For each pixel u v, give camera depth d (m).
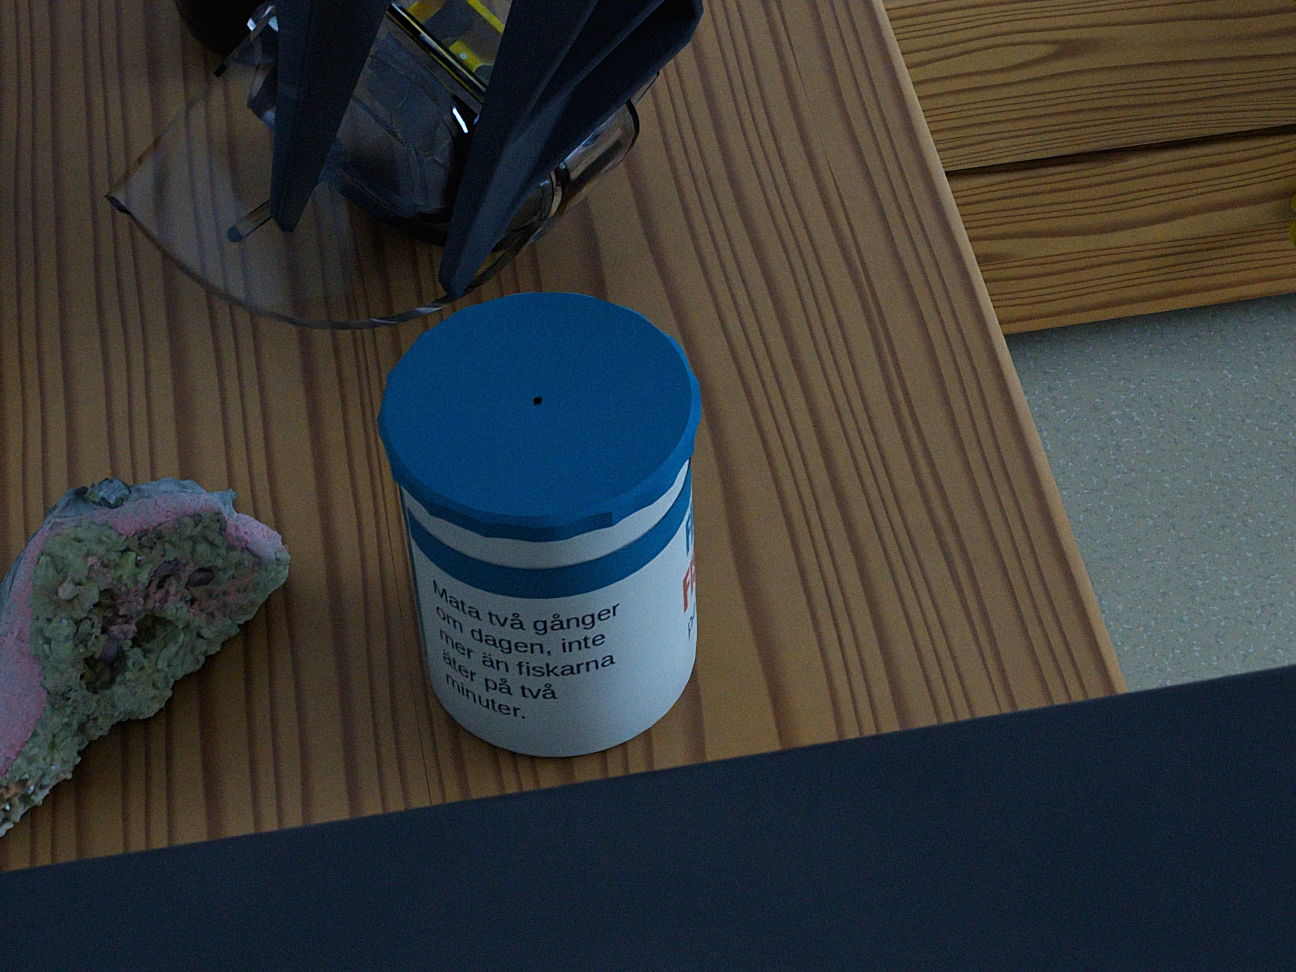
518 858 0.315
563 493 0.608
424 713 0.680
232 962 0.307
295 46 0.594
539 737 0.661
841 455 0.727
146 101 0.825
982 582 0.699
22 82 0.833
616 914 0.309
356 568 0.710
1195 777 0.318
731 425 0.735
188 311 0.769
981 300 0.761
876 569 0.703
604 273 0.772
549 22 0.572
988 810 0.316
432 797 0.664
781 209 0.785
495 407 0.625
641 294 0.766
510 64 0.580
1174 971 0.302
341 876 0.314
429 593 0.645
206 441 0.739
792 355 0.750
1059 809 0.316
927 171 0.793
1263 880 0.309
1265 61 1.663
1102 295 1.784
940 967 0.303
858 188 0.790
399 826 0.318
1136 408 1.795
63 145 0.815
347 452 0.734
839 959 0.305
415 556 0.642
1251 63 1.663
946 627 0.690
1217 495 1.747
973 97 1.648
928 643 0.688
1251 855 0.311
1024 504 0.714
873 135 0.803
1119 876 0.310
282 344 0.760
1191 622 1.685
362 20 0.620
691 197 0.790
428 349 0.637
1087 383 1.811
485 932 0.309
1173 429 1.783
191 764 0.673
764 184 0.792
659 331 0.637
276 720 0.680
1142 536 1.729
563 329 0.639
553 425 0.621
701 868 0.313
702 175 0.795
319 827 0.319
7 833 0.662
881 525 0.712
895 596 0.697
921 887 0.310
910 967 0.304
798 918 0.308
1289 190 1.743
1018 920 0.307
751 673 0.684
